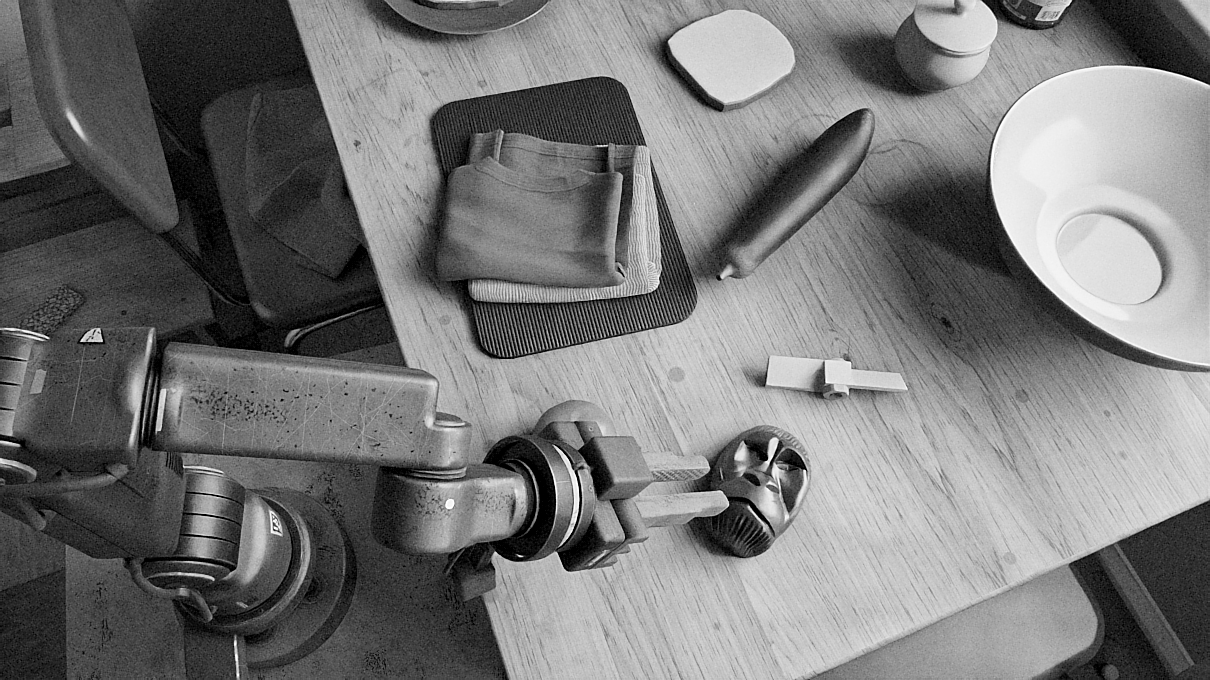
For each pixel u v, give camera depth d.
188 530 0.560
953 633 0.904
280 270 1.086
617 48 0.876
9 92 1.195
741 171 0.810
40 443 0.363
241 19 1.330
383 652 0.751
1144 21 0.903
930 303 0.750
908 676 0.884
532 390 0.708
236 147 1.170
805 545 0.655
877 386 0.693
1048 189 0.776
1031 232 0.756
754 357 0.724
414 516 0.419
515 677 0.610
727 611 0.632
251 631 0.672
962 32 0.793
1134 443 0.695
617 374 0.715
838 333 0.735
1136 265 0.762
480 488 0.444
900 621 0.631
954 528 0.662
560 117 0.829
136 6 1.245
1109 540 0.660
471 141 0.804
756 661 0.617
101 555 0.512
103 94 0.788
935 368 0.722
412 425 0.420
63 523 0.445
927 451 0.690
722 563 0.648
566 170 0.795
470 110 0.831
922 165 0.817
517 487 0.461
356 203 0.787
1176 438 0.698
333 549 0.745
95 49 0.819
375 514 0.431
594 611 0.631
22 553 1.372
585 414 0.647
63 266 1.340
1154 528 1.145
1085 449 0.692
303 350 1.540
